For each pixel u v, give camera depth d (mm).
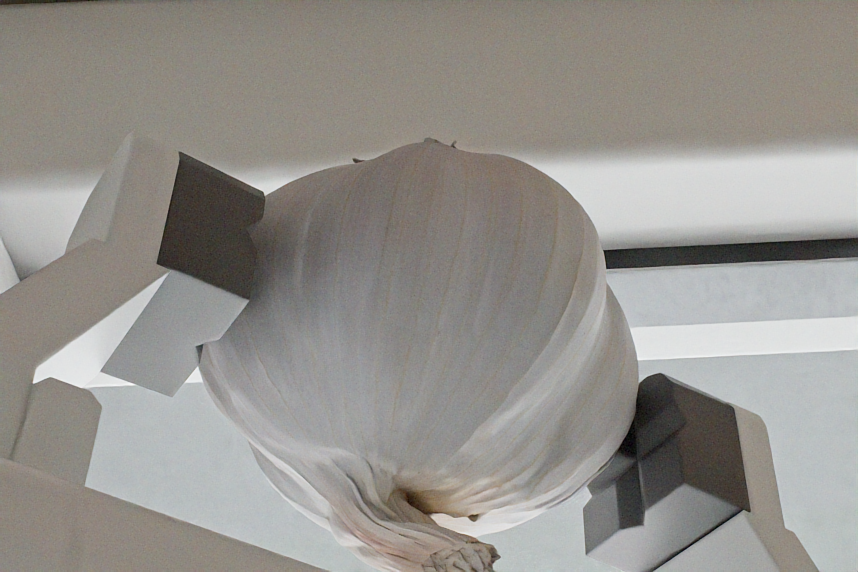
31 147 255
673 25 271
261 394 141
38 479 94
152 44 270
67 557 91
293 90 262
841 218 271
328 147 254
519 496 145
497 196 141
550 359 138
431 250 134
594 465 151
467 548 137
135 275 120
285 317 139
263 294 140
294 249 140
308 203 144
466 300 135
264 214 146
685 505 149
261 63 267
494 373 136
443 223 136
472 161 148
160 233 125
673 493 147
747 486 152
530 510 147
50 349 109
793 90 261
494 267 136
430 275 134
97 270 118
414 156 145
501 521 149
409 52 268
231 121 258
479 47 268
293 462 144
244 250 130
